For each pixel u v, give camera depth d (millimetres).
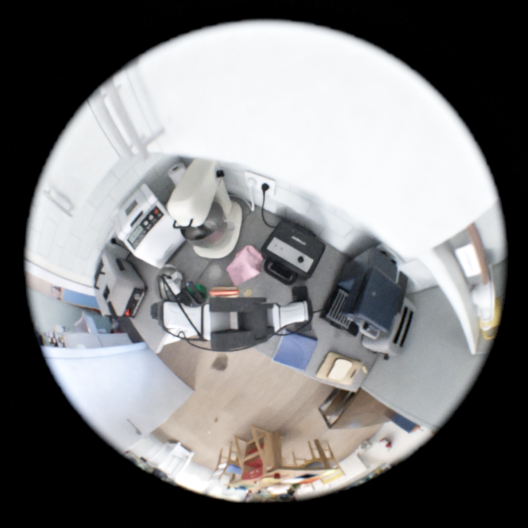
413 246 68
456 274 58
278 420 968
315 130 53
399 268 453
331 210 488
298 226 598
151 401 529
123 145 85
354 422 574
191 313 233
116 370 498
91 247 363
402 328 354
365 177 60
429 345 216
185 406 982
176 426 776
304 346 517
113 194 389
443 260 64
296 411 1015
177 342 1303
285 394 1116
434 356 159
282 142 72
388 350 338
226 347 191
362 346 509
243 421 959
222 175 466
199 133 89
